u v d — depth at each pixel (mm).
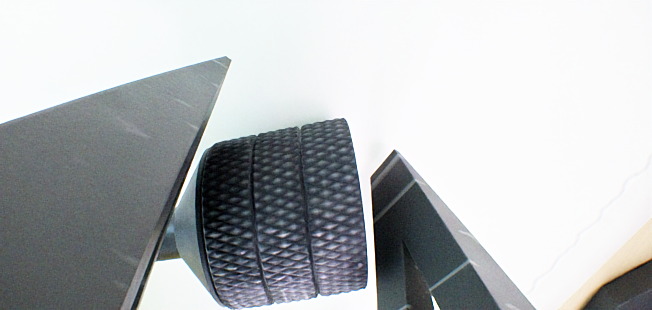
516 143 89
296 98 81
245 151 67
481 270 54
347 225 60
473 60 78
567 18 73
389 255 74
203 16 71
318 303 113
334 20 73
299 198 61
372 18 73
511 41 76
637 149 92
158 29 72
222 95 79
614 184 98
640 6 72
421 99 82
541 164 92
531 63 79
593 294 125
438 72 79
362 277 64
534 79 80
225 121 82
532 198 98
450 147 88
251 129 84
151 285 107
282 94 80
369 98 81
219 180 64
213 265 61
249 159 66
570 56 78
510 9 73
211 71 57
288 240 60
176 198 52
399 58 77
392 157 81
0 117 78
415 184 72
